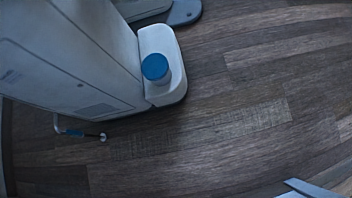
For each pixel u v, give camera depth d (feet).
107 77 1.295
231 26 2.595
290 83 2.191
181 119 2.401
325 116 1.950
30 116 3.094
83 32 0.959
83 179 2.473
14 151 3.015
